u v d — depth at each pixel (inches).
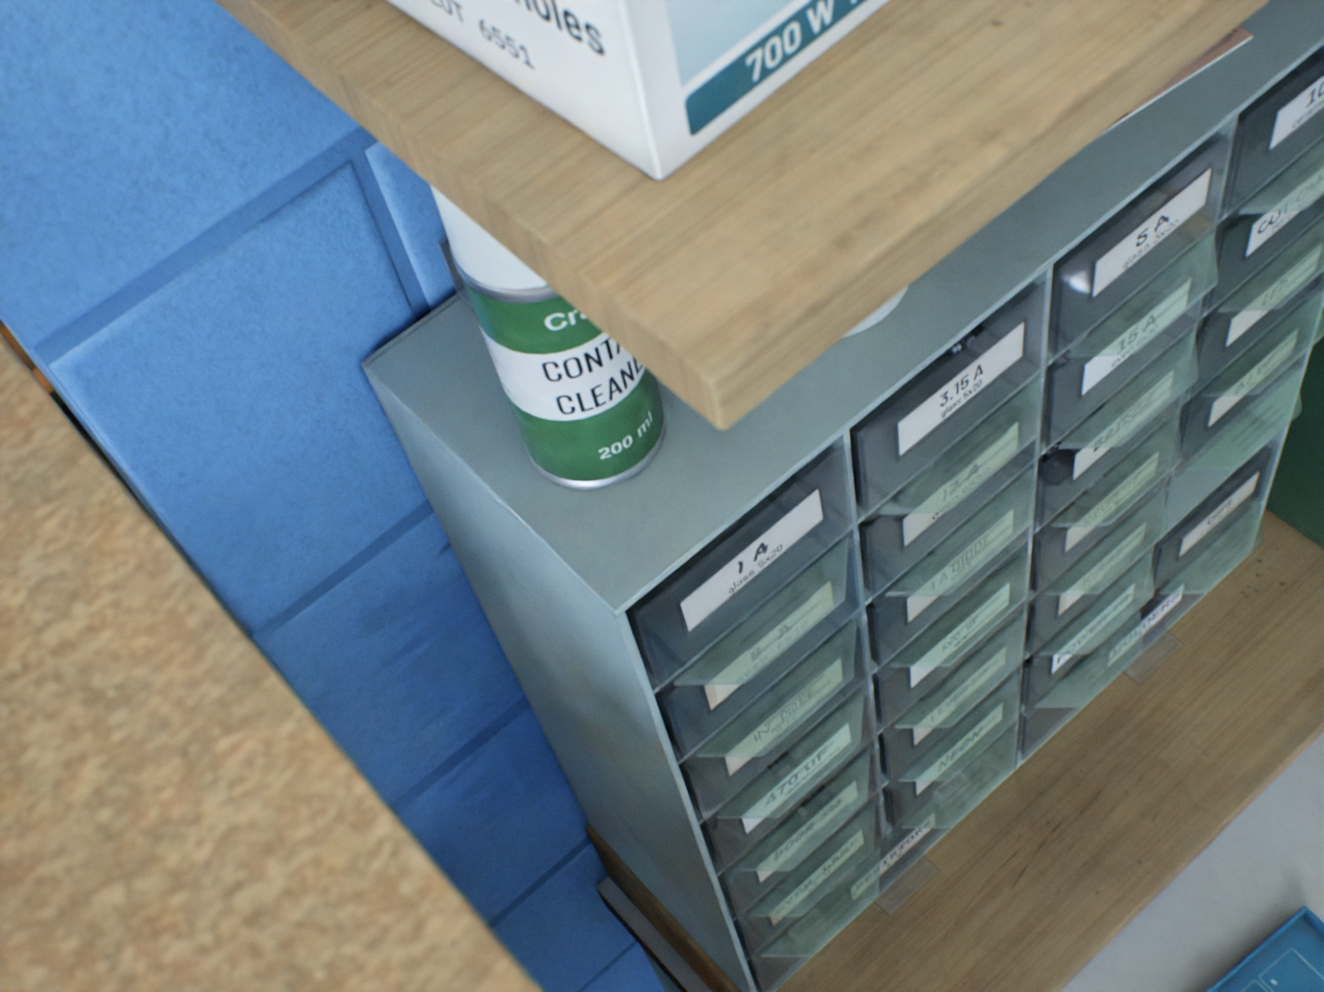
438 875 10.27
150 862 10.59
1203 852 41.24
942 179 14.47
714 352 13.77
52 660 11.58
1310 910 39.42
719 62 14.52
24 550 12.15
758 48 14.79
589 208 14.90
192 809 10.76
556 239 14.74
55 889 10.59
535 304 19.52
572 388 20.93
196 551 25.27
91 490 12.38
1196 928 40.23
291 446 25.24
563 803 39.25
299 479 25.83
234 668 11.32
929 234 14.50
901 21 15.66
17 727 11.31
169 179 20.74
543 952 43.89
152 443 23.30
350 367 25.05
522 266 18.99
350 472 26.55
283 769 10.83
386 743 32.36
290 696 11.14
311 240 22.96
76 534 12.17
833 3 15.20
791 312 13.89
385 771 32.97
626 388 21.48
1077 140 15.26
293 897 10.32
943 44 15.41
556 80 15.10
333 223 23.04
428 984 9.88
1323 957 39.27
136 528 12.12
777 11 14.68
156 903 10.43
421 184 23.69
